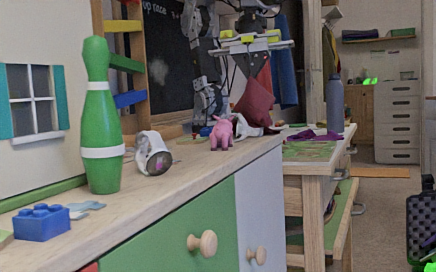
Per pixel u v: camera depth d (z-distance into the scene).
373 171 4.174
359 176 3.984
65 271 0.317
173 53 1.476
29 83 0.467
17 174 0.449
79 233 0.353
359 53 6.207
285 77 2.679
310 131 1.467
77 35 0.539
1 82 0.429
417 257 1.728
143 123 1.083
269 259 0.881
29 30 0.466
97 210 0.418
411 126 4.372
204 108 1.169
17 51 0.450
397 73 6.065
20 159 0.453
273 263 0.912
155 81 1.358
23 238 0.342
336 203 1.482
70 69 0.526
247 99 0.965
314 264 1.053
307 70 2.921
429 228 1.728
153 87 1.346
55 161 0.501
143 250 0.423
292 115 3.424
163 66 1.408
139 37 1.055
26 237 0.341
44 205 0.361
